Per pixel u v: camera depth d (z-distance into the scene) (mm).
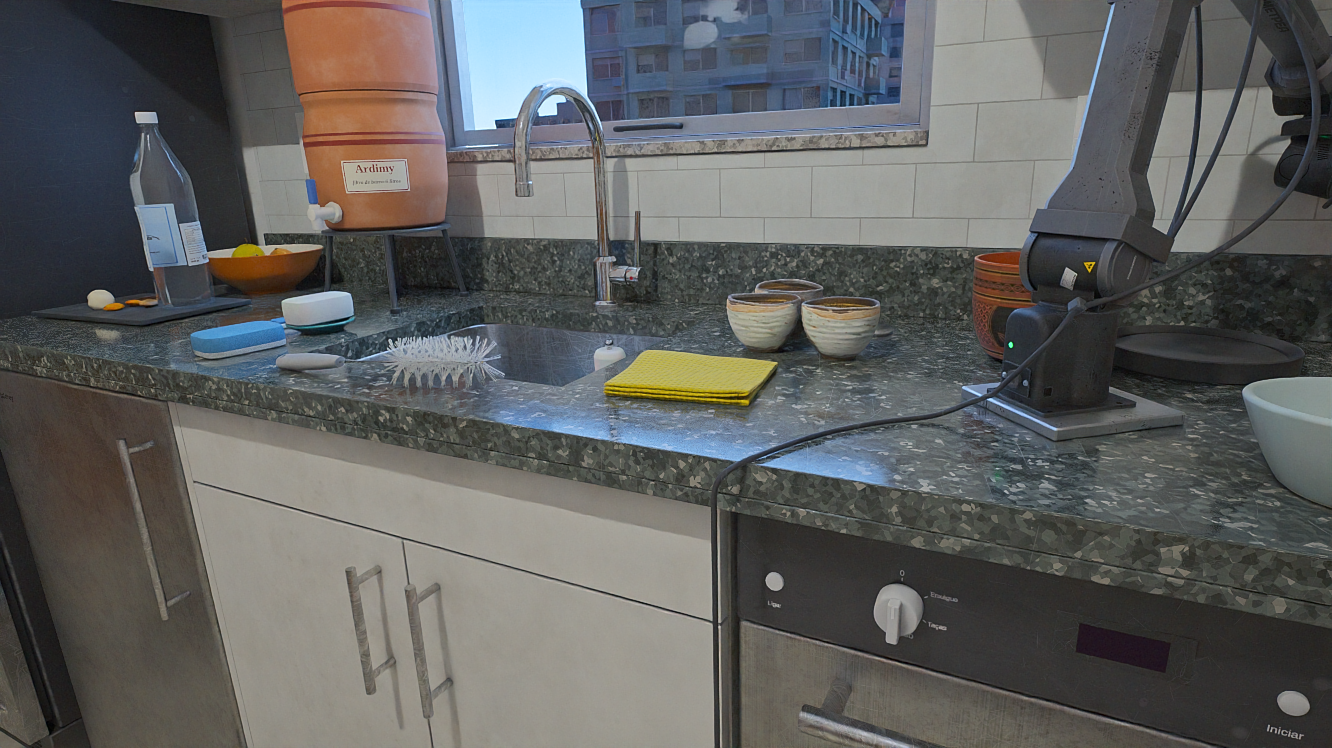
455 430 731
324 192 1220
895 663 622
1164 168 924
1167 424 634
